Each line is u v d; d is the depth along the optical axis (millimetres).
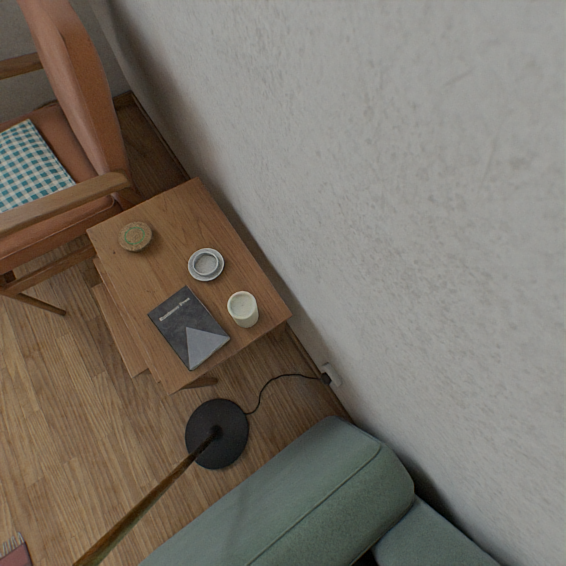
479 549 417
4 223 750
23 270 1293
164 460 1066
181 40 500
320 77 251
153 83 937
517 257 183
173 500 1026
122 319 830
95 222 963
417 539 477
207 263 776
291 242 571
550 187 148
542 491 292
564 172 139
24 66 972
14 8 1127
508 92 142
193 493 1035
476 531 535
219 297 750
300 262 590
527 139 145
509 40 131
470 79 153
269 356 1209
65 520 994
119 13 817
